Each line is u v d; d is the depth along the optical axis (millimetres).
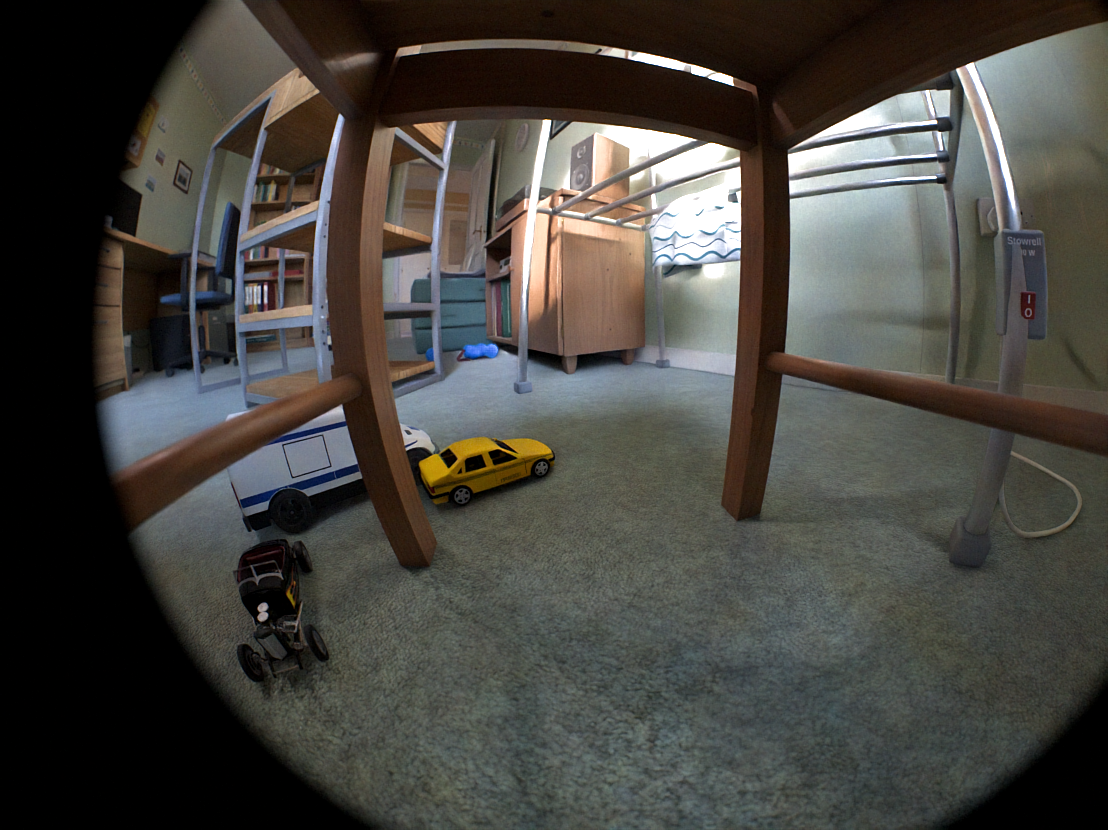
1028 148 336
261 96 289
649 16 146
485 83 160
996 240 171
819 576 200
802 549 238
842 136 391
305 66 61
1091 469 165
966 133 448
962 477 286
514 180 2370
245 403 394
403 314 871
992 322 486
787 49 168
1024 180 368
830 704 89
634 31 161
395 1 81
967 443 372
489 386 866
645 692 115
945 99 458
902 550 203
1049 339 376
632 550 254
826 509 294
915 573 171
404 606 142
